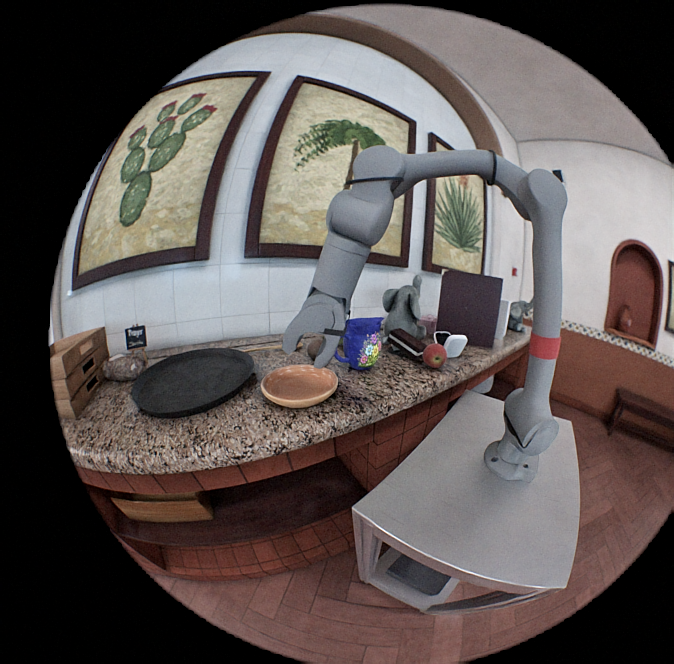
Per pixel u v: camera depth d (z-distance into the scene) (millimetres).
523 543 135
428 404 589
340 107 559
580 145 899
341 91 499
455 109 975
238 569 279
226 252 575
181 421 223
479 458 321
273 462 318
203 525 269
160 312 449
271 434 270
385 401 405
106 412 111
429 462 319
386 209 225
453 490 256
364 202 217
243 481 280
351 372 515
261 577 327
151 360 374
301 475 621
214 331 619
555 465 263
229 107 268
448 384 530
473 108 883
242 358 504
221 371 416
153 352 427
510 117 1160
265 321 747
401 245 1035
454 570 129
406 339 638
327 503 524
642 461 543
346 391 424
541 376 240
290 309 803
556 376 1964
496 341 933
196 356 467
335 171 704
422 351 628
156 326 445
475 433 394
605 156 678
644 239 729
